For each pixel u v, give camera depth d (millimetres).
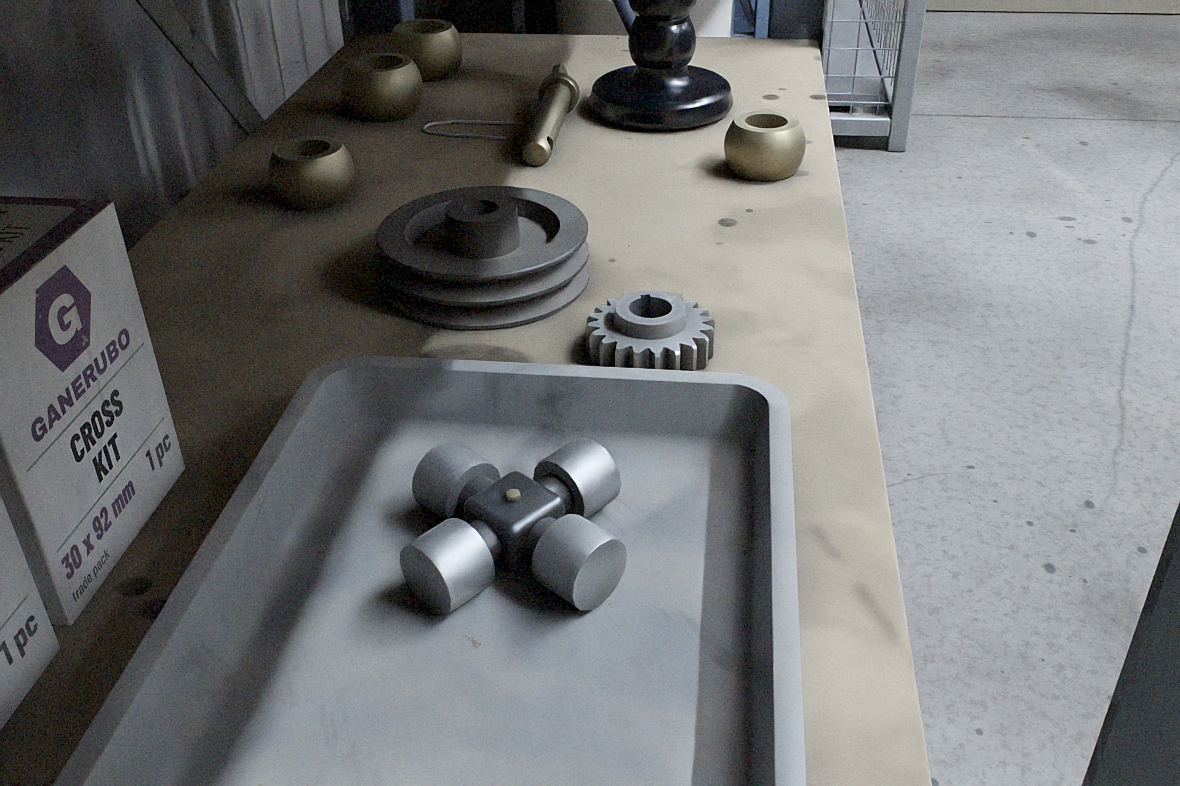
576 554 407
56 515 410
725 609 421
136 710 349
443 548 408
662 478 488
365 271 666
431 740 372
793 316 612
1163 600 101
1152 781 114
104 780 332
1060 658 1068
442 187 770
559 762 364
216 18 1083
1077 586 1149
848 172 2065
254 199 758
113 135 915
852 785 359
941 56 2638
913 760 367
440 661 401
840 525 466
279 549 446
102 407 436
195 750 370
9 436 381
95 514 436
